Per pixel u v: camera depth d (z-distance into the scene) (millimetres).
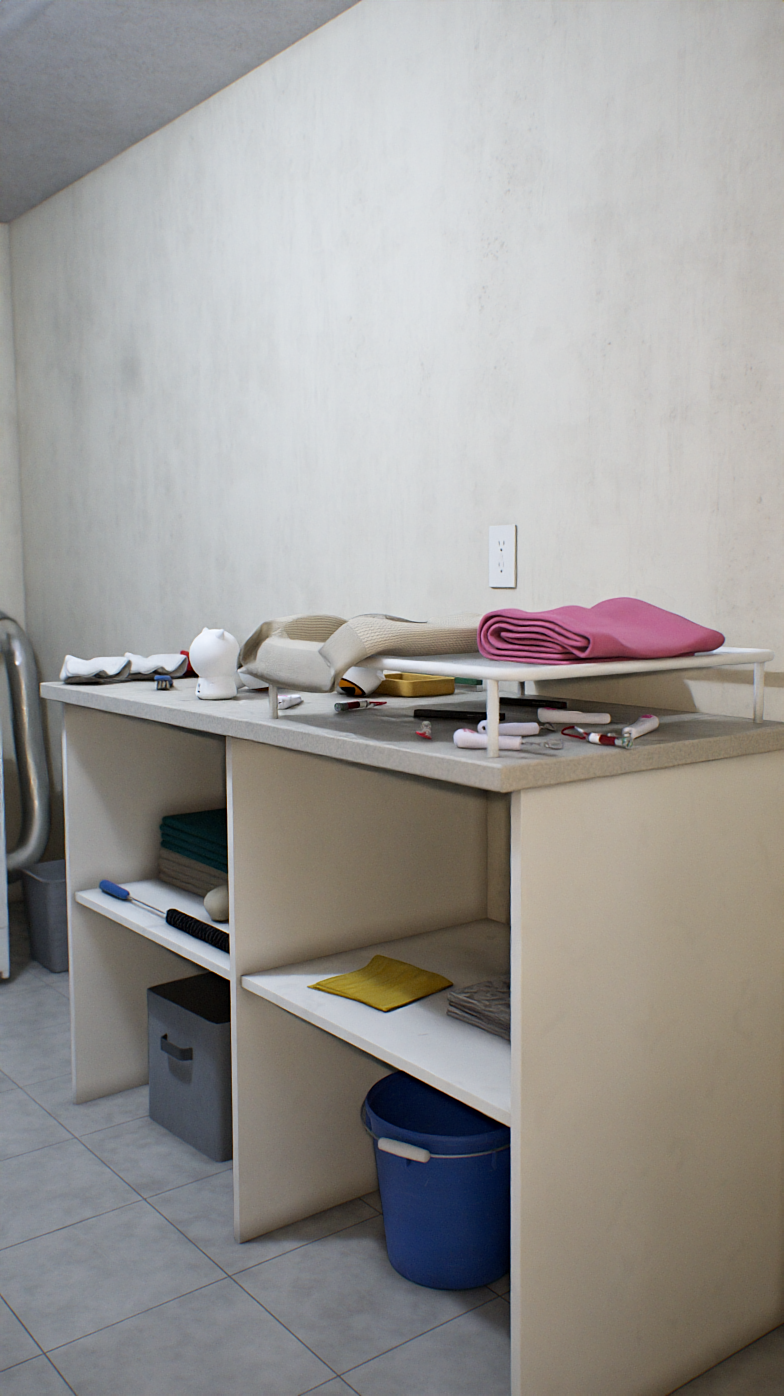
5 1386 1723
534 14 2110
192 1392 1703
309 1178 2146
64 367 3772
